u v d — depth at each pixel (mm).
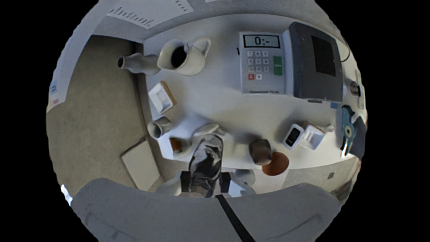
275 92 290
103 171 959
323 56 140
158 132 484
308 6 89
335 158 300
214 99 405
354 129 152
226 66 352
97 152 921
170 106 413
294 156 379
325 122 291
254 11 241
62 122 450
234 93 376
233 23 289
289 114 339
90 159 804
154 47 396
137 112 1622
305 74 178
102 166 960
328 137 299
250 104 373
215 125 365
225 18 288
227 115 411
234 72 352
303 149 357
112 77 1105
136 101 1587
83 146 733
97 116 948
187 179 94
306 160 364
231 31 303
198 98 421
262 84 296
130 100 1467
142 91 1588
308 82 181
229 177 99
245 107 381
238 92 371
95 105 911
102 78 956
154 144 1899
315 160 348
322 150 324
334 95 158
